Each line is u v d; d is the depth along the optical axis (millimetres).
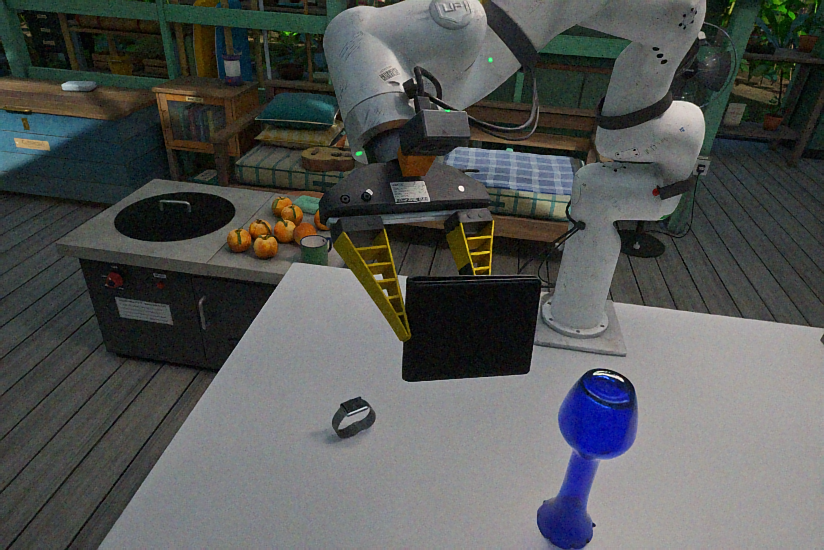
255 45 3595
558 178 2766
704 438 844
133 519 681
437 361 458
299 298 1107
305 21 3030
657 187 891
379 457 781
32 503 1550
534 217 2651
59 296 2397
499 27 608
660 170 906
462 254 491
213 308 1863
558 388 922
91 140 2874
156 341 1991
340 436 800
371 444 800
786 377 976
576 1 581
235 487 728
